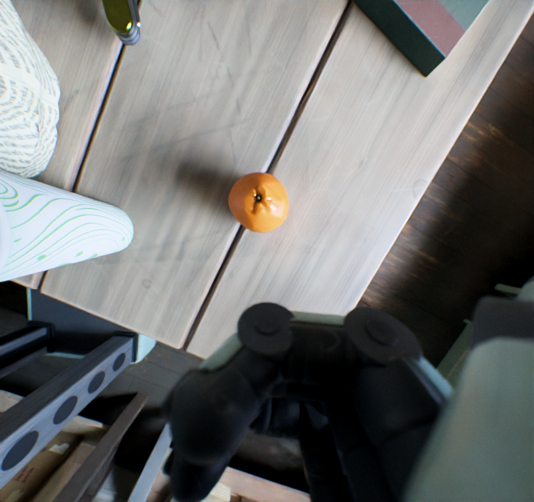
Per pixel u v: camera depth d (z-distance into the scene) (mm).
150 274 205
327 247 211
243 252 207
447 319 1144
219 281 211
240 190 152
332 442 50
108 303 208
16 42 138
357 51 180
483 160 992
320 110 187
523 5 181
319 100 185
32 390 1070
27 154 154
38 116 153
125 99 176
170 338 219
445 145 199
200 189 193
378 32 178
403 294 1099
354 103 187
